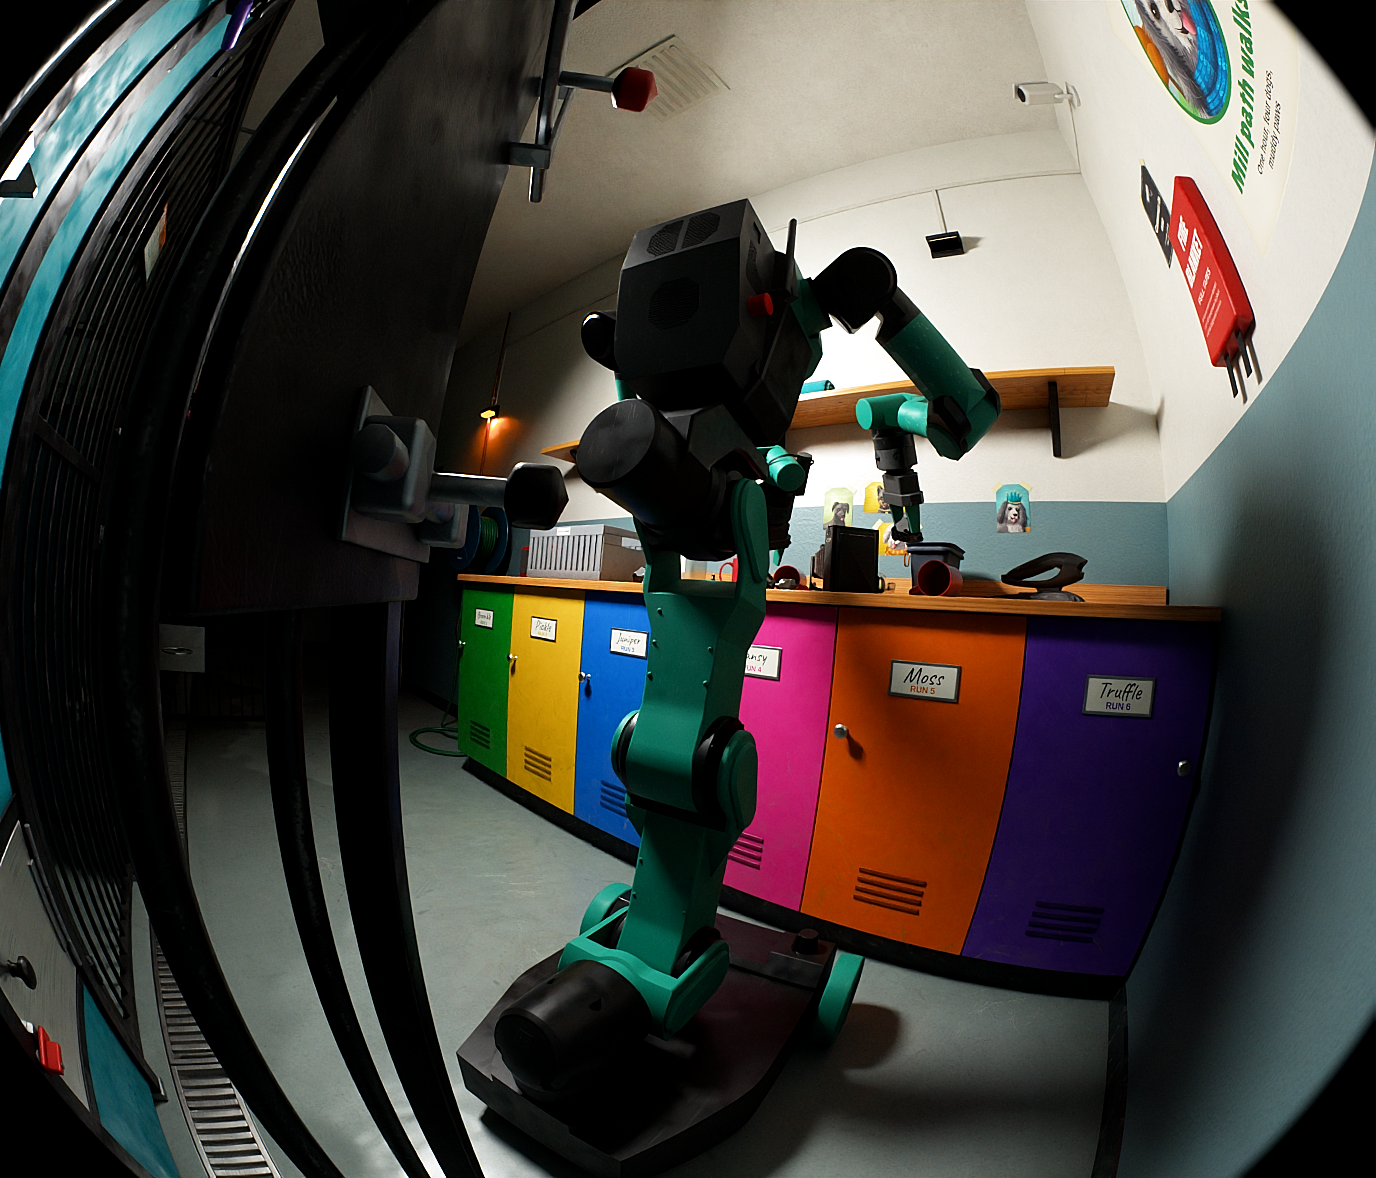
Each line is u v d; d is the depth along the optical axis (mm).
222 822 1079
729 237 599
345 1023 99
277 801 102
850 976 709
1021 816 803
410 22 54
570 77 164
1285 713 310
